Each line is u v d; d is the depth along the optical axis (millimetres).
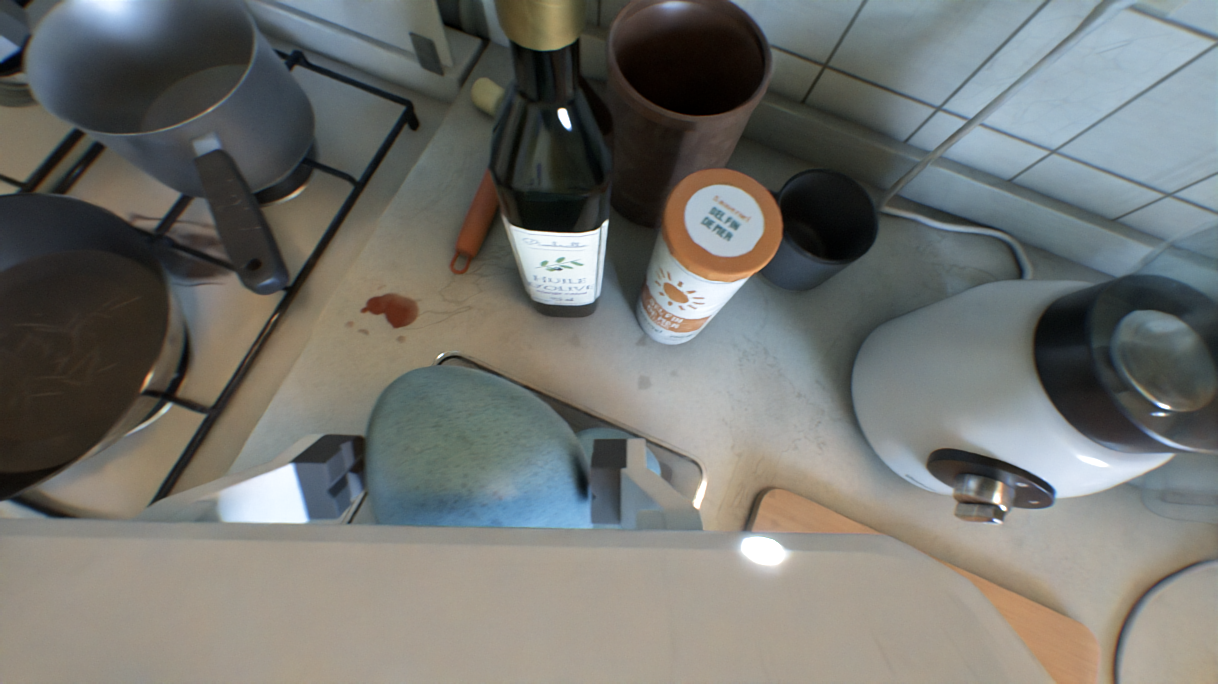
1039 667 57
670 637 60
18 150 450
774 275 412
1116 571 394
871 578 70
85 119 360
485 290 412
